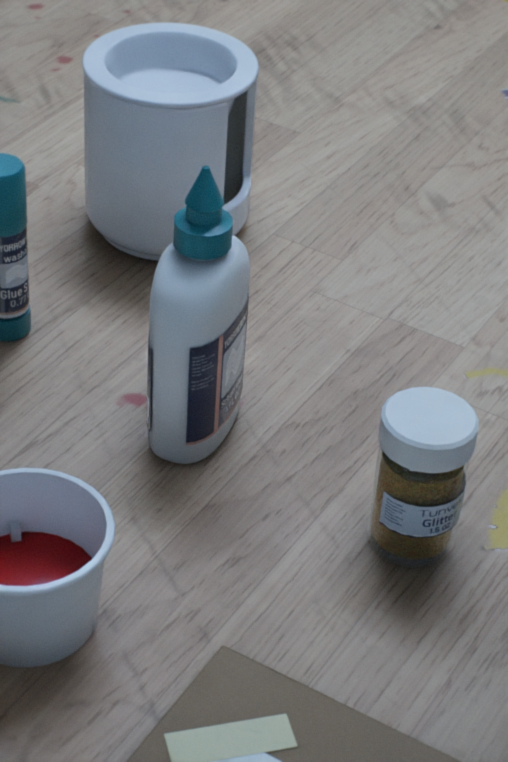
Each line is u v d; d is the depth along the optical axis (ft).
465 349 2.608
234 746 1.904
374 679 2.029
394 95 3.306
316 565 2.188
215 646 2.059
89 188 2.745
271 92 3.286
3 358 2.520
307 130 3.166
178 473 2.324
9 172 2.371
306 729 1.934
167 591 2.133
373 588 2.159
